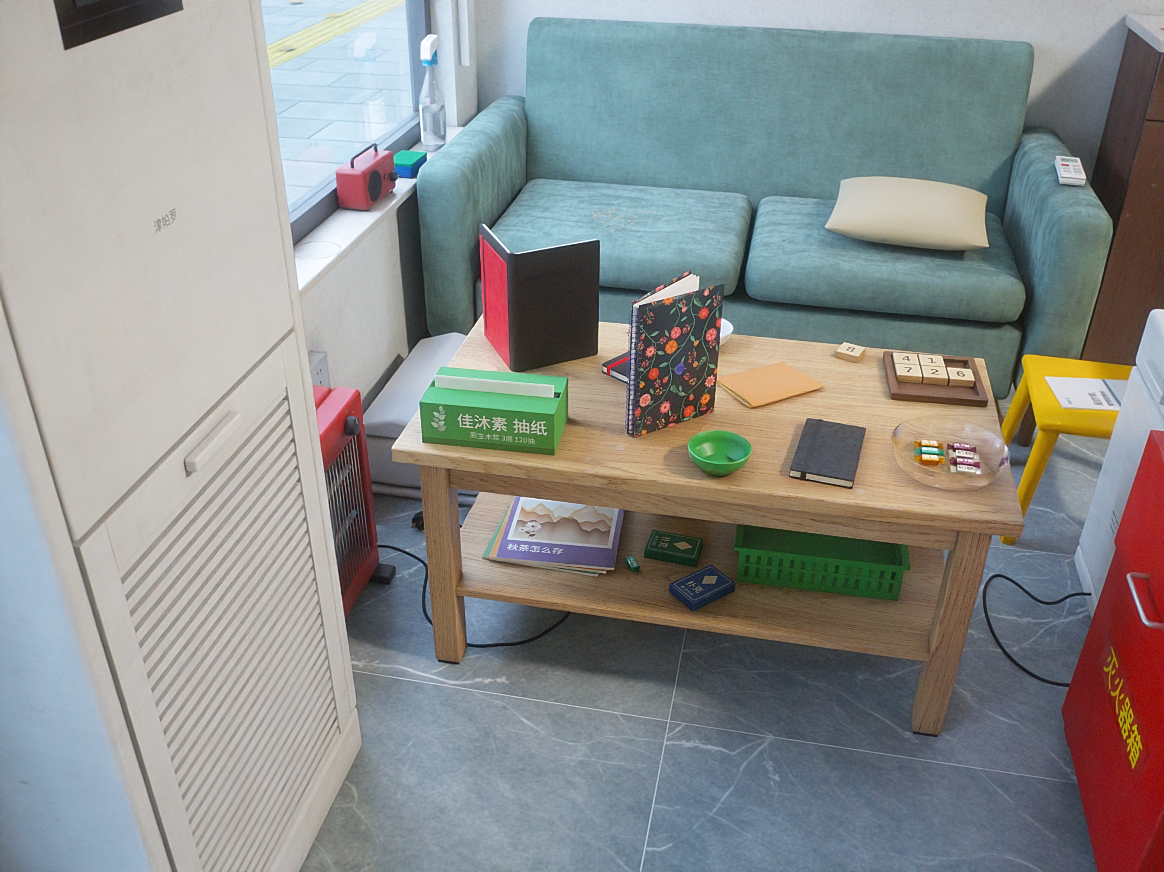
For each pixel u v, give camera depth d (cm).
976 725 172.3
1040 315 225.3
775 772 164.0
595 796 160.0
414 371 235.6
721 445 157.3
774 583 175.6
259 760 131.8
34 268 81.7
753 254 238.7
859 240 244.0
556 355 181.4
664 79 272.6
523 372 179.7
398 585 202.1
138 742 103.7
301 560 137.7
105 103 87.8
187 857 115.6
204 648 115.2
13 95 77.2
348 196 224.7
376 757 166.2
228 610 119.7
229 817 125.3
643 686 179.8
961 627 157.9
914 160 267.2
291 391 128.7
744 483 151.5
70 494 89.2
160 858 110.0
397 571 205.7
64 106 82.8
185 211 101.5
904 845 152.5
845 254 236.6
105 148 88.5
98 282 89.7
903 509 146.4
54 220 83.3
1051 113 270.1
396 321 255.8
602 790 161.0
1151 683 134.3
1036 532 217.4
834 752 167.5
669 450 158.9
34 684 97.2
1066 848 151.9
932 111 262.4
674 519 191.9
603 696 177.7
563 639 189.6
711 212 259.0
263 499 125.2
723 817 156.8
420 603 197.7
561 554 180.5
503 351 181.9
